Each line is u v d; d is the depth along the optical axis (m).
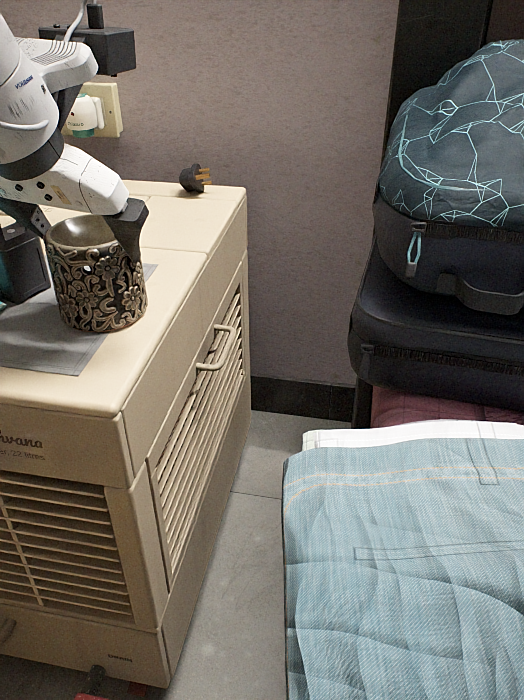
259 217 1.072
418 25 0.771
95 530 0.610
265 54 0.914
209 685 0.849
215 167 1.034
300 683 0.307
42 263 0.639
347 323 1.163
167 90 0.975
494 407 0.583
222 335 0.905
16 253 0.607
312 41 0.891
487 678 0.290
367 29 0.867
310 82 0.924
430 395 0.590
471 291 0.501
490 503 0.394
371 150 0.965
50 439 0.533
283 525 0.406
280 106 0.954
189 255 0.725
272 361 1.255
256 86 0.943
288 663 0.322
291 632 0.335
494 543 0.363
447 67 0.790
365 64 0.894
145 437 0.578
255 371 1.280
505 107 0.549
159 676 0.757
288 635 0.335
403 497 0.405
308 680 0.306
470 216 0.493
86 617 0.710
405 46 0.786
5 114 0.397
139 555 0.612
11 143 0.414
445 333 0.547
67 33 0.475
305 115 0.954
